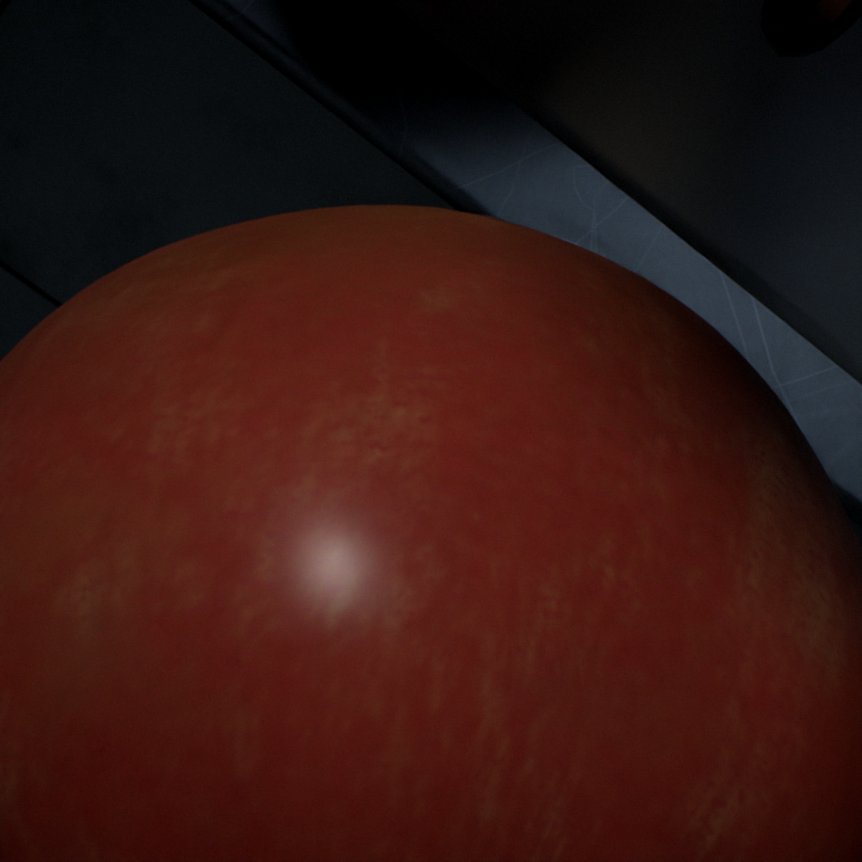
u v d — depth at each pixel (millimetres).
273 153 1210
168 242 1256
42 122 1218
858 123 209
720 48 206
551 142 247
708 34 205
